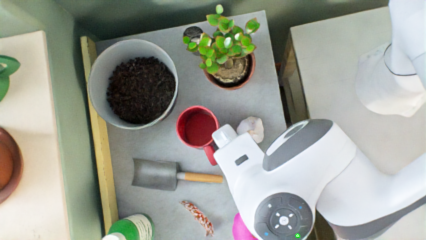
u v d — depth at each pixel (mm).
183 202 909
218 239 911
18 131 773
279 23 1213
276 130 921
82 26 1002
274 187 521
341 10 1187
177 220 923
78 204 812
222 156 659
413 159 1043
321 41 1092
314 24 1098
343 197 552
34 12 766
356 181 550
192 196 925
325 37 1092
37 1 786
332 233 1468
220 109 937
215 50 767
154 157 940
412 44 725
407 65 821
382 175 579
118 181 943
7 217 760
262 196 520
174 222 923
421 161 536
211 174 906
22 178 764
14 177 762
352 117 1066
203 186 924
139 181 930
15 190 763
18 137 772
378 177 568
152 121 928
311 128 558
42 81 778
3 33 779
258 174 586
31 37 788
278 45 1430
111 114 901
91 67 867
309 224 518
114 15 978
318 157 540
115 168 946
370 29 1083
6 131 752
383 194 554
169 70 945
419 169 527
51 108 772
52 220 752
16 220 758
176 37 962
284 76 1517
